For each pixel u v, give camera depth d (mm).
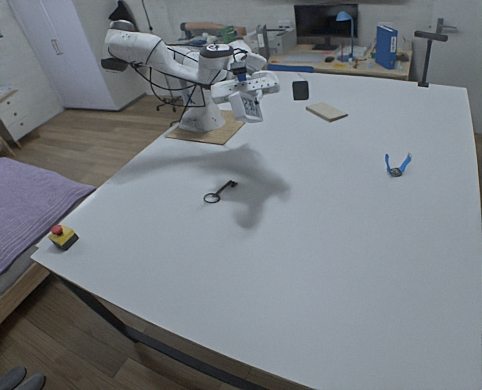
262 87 928
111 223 1101
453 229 870
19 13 3394
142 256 965
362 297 759
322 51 2664
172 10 3226
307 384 615
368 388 587
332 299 769
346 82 1759
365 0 2399
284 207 1048
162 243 997
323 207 1023
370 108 1488
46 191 2003
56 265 975
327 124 1417
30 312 1801
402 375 595
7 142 3774
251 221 1020
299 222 988
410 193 1013
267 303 788
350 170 1147
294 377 631
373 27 2536
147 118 3715
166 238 1012
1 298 1528
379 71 2174
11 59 3585
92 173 2954
